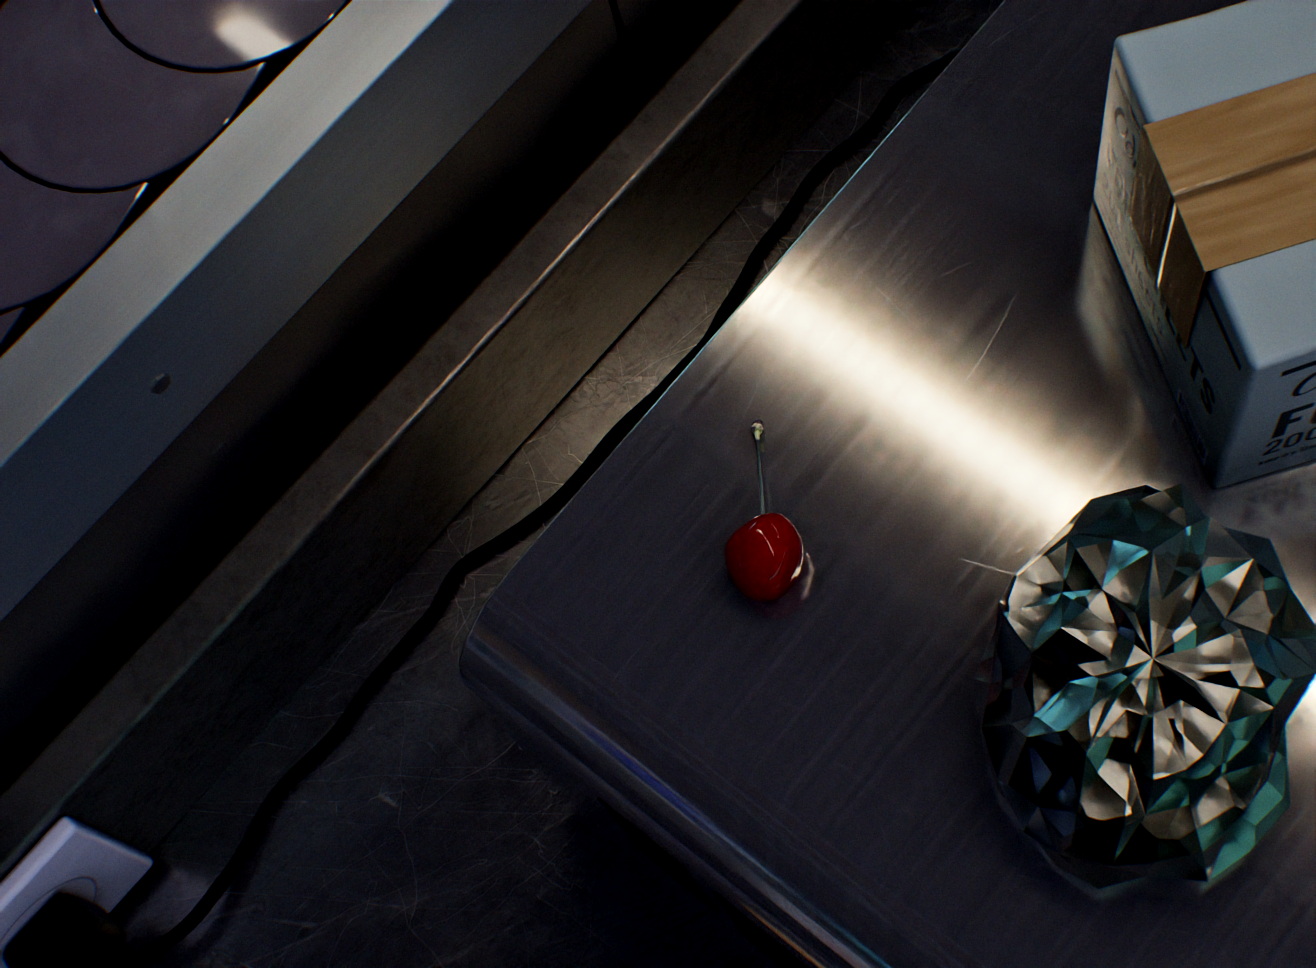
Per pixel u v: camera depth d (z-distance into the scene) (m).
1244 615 0.569
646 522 0.644
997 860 0.594
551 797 0.861
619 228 0.862
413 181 0.762
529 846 0.855
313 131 0.698
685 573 0.637
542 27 0.768
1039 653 0.573
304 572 0.825
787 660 0.623
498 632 0.643
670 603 0.634
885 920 0.594
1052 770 0.561
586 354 0.914
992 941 0.586
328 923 0.854
